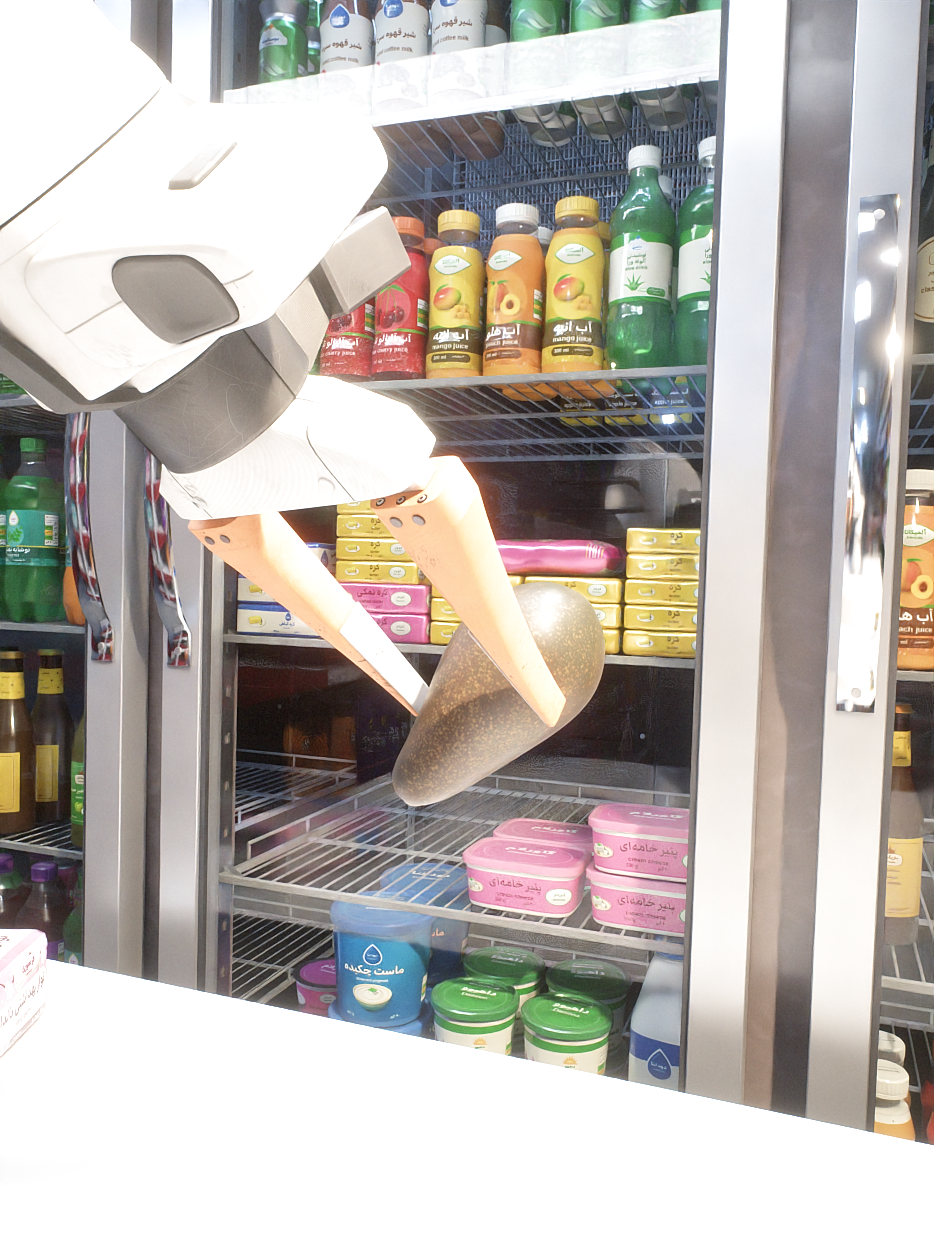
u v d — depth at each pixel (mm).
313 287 325
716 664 804
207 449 293
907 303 749
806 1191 620
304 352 312
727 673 801
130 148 240
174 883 1002
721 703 804
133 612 1031
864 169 753
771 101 775
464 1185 616
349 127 239
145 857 1071
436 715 403
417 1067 764
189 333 240
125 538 1014
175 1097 710
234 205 221
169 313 238
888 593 757
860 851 770
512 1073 759
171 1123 676
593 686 414
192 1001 870
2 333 251
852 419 720
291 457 300
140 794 1054
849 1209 603
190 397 282
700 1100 727
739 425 791
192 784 991
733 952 807
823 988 783
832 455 814
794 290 820
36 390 266
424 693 437
